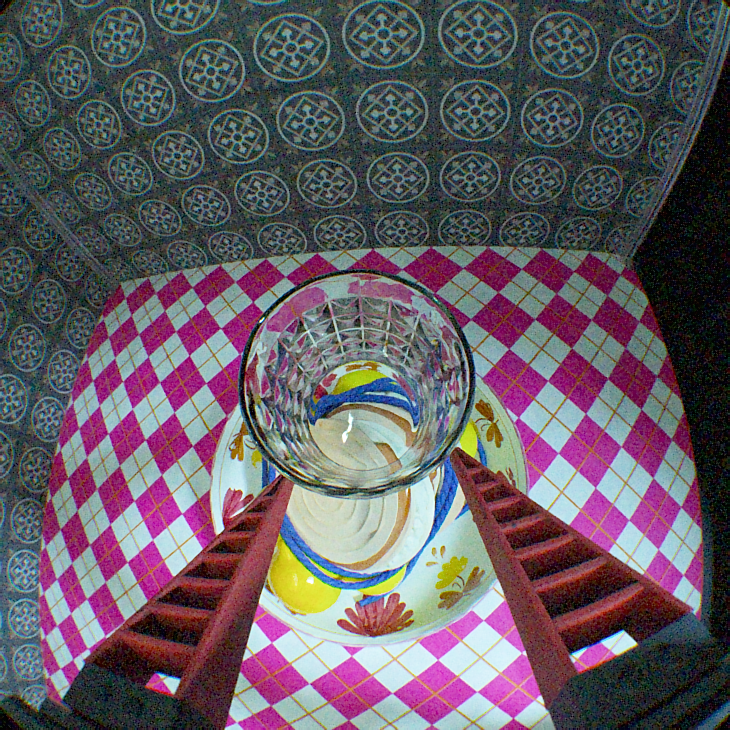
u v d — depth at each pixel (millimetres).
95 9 139
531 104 283
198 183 404
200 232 492
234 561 75
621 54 190
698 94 180
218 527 273
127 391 467
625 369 379
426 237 499
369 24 222
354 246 525
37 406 401
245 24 213
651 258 1514
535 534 73
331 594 229
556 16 179
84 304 517
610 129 281
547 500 326
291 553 234
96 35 170
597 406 365
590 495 319
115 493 388
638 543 278
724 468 935
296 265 533
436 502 236
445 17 208
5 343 335
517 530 73
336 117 326
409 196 431
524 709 211
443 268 492
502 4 183
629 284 440
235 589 64
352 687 254
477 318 445
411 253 513
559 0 161
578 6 159
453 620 214
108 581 324
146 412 444
